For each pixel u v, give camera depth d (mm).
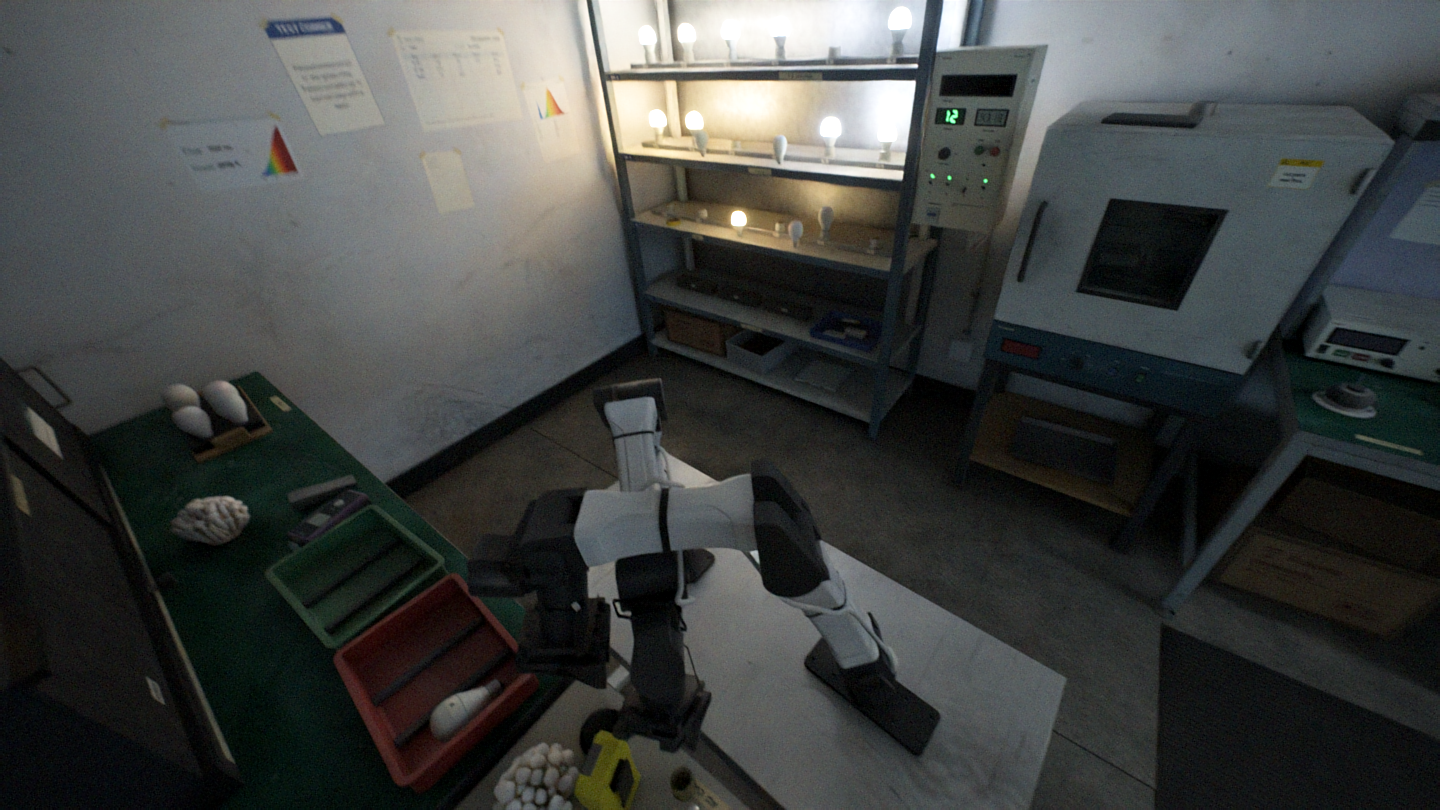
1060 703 1433
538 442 2491
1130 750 1334
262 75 1482
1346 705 1390
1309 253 1168
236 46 1424
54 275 1301
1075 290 1488
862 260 2008
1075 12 1603
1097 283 1730
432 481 2303
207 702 796
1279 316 1252
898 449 2319
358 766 720
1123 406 2099
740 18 2209
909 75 1552
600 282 2724
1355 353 1346
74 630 654
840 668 665
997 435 2092
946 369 2496
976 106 1497
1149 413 2054
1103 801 1251
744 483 521
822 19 2019
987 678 775
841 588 596
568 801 675
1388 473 1128
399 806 680
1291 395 1289
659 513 500
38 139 1219
